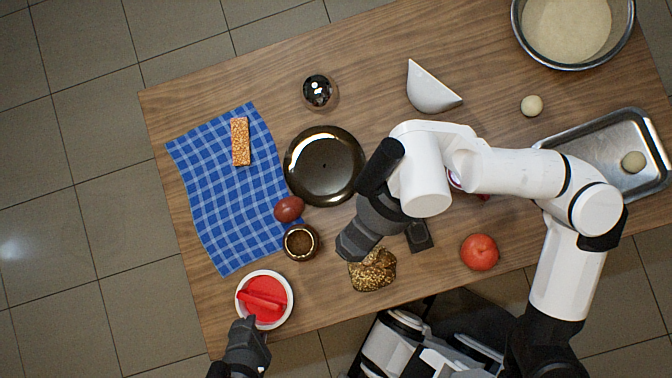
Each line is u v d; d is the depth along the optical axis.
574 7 1.286
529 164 0.775
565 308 0.865
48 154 2.380
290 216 1.318
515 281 2.106
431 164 0.727
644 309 2.043
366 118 1.371
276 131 1.396
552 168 0.781
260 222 1.381
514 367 0.970
